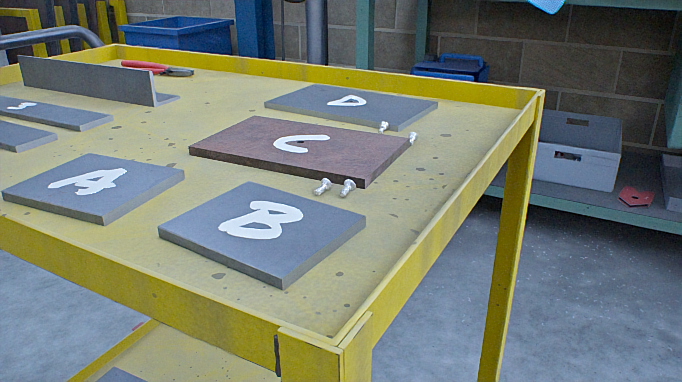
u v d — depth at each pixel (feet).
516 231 2.495
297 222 1.279
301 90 2.485
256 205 1.362
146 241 1.264
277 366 0.856
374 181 1.579
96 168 1.604
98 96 2.497
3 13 9.786
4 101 2.375
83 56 3.186
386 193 1.502
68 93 2.595
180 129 2.048
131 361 3.851
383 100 2.313
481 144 1.868
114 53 3.378
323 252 1.179
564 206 5.927
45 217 1.380
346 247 1.234
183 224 1.273
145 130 2.042
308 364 0.817
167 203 1.453
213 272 1.141
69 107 2.263
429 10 7.853
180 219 1.297
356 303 1.039
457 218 1.315
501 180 6.378
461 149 1.823
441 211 1.191
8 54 10.814
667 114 5.910
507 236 2.528
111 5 11.093
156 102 2.342
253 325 0.872
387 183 1.565
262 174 1.634
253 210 1.339
